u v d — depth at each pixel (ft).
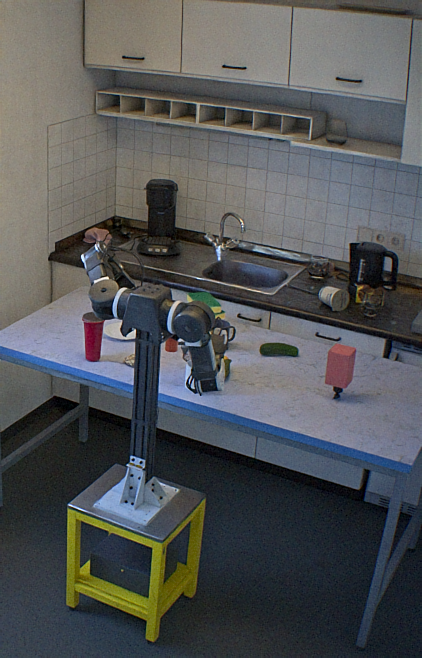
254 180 13.701
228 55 12.143
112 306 9.303
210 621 10.298
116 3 12.865
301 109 12.706
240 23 11.873
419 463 11.595
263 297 12.286
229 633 10.089
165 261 13.679
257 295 12.355
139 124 14.555
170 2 12.366
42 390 14.832
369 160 12.510
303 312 11.833
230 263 13.761
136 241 14.584
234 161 13.792
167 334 9.076
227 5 11.889
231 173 13.892
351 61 11.154
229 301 12.459
